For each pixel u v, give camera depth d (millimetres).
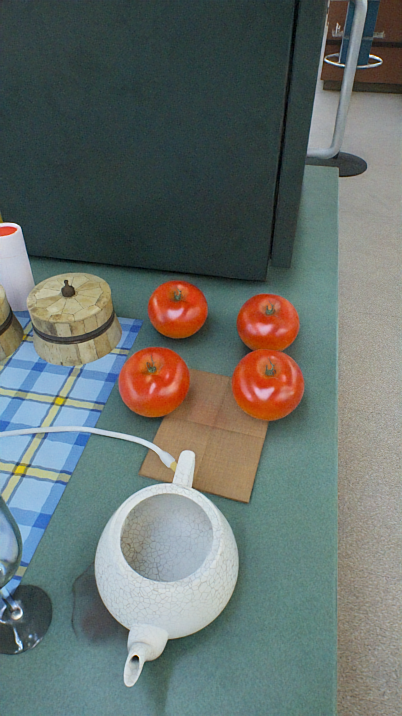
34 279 846
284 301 680
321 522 509
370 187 3254
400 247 2678
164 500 495
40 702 395
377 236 2768
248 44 595
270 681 405
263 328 651
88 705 393
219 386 650
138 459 568
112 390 650
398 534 1451
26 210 818
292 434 595
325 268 869
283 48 591
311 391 648
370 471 1614
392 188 3241
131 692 399
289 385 564
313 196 1086
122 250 831
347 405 1828
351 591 1331
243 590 459
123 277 849
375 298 2329
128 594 390
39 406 628
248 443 581
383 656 1215
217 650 422
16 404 631
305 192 1101
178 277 849
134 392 569
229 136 671
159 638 388
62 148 733
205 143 684
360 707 1138
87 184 763
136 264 844
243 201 729
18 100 699
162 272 861
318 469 558
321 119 4304
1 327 679
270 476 551
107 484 544
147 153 711
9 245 705
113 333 704
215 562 398
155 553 478
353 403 1836
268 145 668
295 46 588
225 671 410
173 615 389
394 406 1824
